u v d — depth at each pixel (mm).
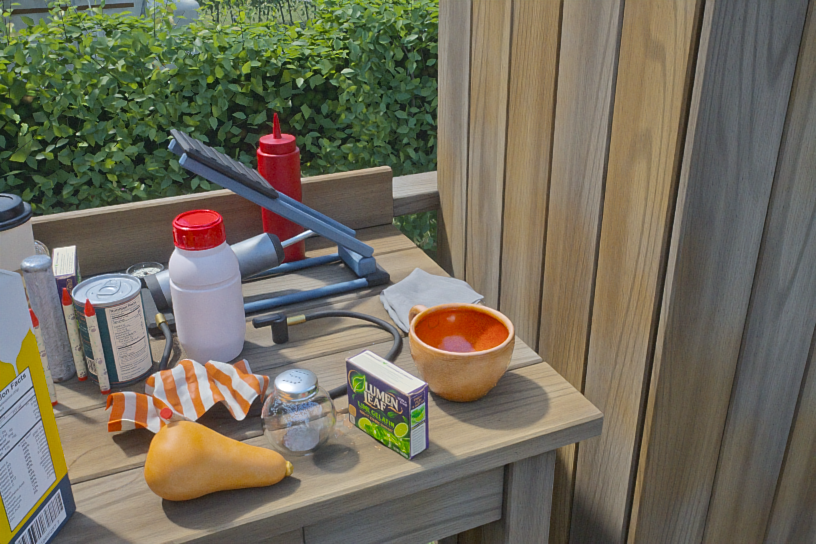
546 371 871
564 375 1017
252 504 687
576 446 1025
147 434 776
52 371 852
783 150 787
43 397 624
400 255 1143
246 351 912
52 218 1039
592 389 964
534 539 863
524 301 1078
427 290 1034
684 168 755
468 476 798
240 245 999
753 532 1042
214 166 903
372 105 3500
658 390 855
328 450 752
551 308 1017
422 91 3571
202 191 3704
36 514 625
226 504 688
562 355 1013
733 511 1004
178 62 3108
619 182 844
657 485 918
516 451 771
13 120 3180
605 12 815
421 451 748
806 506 1071
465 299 1013
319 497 696
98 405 822
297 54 3390
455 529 821
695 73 720
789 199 818
